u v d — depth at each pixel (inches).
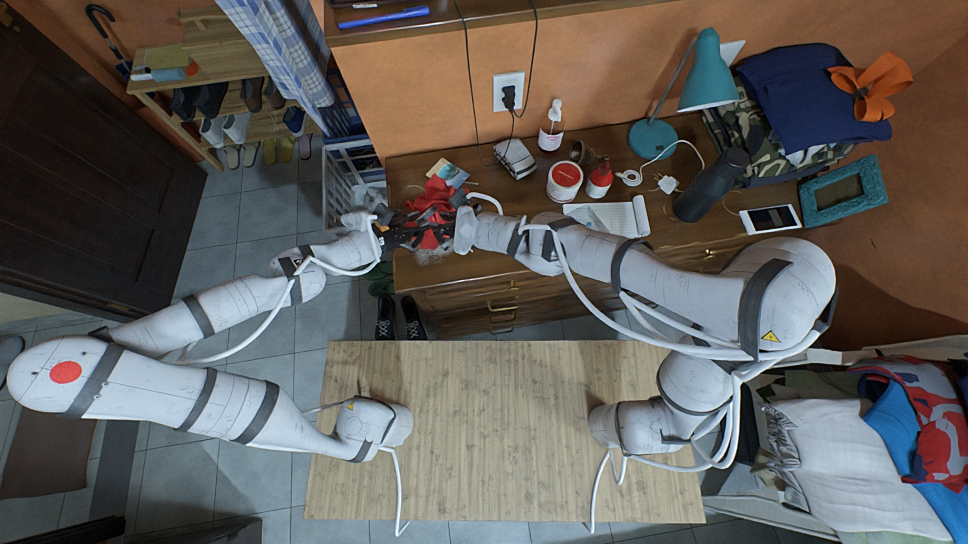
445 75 37.24
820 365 68.08
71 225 58.41
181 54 68.38
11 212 51.09
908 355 41.12
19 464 66.02
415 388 40.59
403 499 36.88
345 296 75.99
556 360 41.30
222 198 85.03
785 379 50.85
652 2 25.60
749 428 58.53
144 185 71.04
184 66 67.37
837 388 46.20
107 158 64.23
